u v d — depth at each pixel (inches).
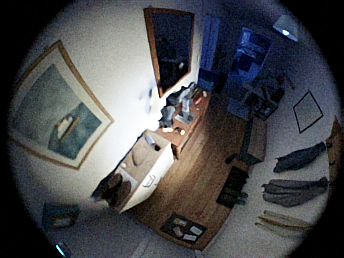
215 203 52.99
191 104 51.09
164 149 32.62
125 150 31.43
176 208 53.09
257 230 19.07
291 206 12.17
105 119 18.77
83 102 12.27
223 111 89.23
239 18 40.60
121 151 29.62
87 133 15.70
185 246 37.40
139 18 10.13
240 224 31.76
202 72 68.38
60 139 10.01
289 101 36.00
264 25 26.20
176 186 60.52
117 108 20.84
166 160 43.44
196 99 50.68
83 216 18.33
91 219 22.94
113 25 7.96
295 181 15.12
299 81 23.91
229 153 69.61
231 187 56.98
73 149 13.32
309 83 14.98
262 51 142.21
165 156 38.07
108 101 17.61
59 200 9.64
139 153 32.11
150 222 47.79
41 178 5.82
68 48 4.92
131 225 38.92
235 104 93.35
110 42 10.15
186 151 72.14
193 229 44.32
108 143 22.97
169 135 42.88
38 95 4.01
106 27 7.37
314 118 13.74
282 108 43.93
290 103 34.76
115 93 18.19
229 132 78.24
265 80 81.24
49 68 3.95
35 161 4.92
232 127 80.49
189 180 62.16
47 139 7.34
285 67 39.12
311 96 14.99
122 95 20.22
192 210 51.90
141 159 31.12
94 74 11.69
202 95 54.51
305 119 20.17
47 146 7.47
